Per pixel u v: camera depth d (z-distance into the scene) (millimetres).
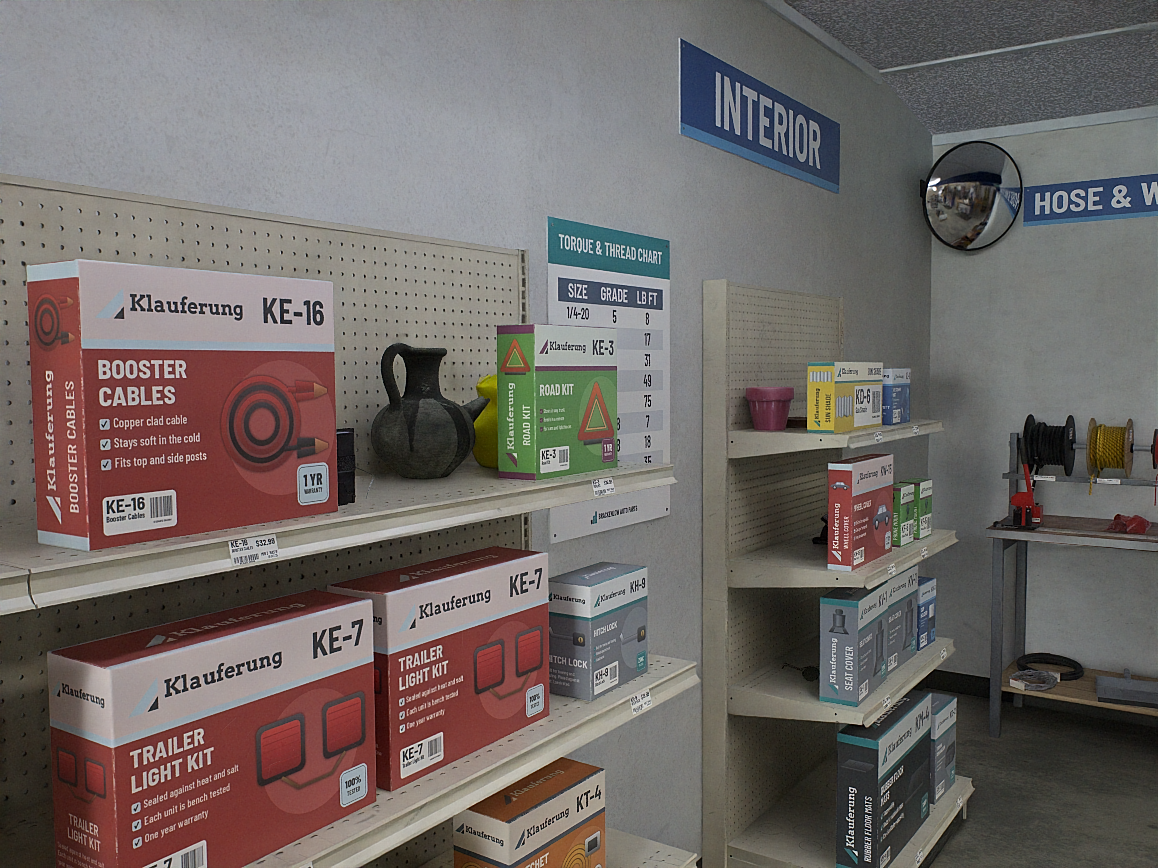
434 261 1915
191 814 1092
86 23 1423
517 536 2150
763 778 3239
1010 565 4709
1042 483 4609
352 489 1397
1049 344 4559
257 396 1206
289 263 1637
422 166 1982
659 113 2716
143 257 1428
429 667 1406
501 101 2173
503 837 1560
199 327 1138
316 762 1236
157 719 1054
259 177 1669
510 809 1600
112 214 1388
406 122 1942
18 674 1303
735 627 3036
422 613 1391
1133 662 4440
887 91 4234
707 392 2950
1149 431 4353
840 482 2793
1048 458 4374
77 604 1365
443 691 1431
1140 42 3705
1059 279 4520
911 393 4640
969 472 4790
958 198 4409
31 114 1364
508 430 1689
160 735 1058
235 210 1546
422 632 1392
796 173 3466
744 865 2990
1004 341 4667
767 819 3190
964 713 4592
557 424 1711
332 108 1791
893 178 4333
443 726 1434
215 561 1114
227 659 1124
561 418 1720
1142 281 4336
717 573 2966
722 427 2929
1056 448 4334
